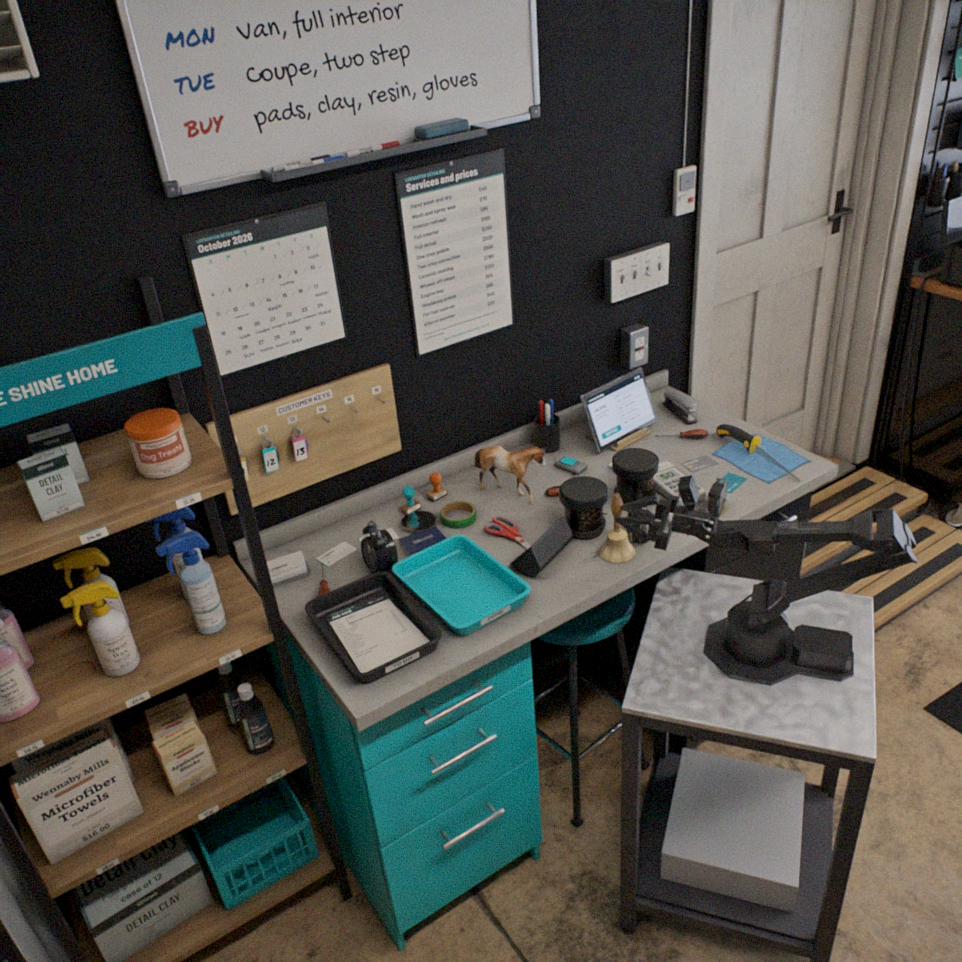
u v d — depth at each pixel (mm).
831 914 1911
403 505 2259
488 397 2385
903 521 3412
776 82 2711
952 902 2209
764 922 2051
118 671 1764
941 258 3311
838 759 1679
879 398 3472
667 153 2388
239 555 2131
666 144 2374
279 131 1784
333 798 2245
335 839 2218
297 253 1915
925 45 2781
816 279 3232
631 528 1809
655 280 2505
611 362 2592
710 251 2604
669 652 1919
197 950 2110
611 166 2301
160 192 1717
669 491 2200
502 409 2430
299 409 2061
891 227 3086
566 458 2388
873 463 3589
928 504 3607
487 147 2076
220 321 1881
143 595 1992
